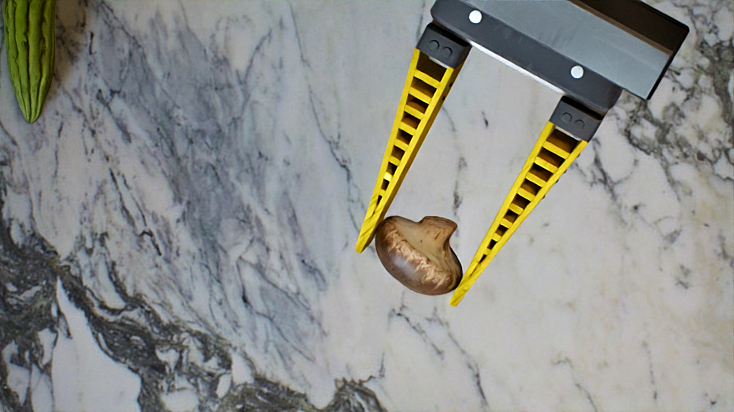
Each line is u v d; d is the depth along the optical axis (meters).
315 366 1.130
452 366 1.129
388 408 1.122
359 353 1.132
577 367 1.127
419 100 0.811
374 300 1.141
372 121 1.174
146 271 1.150
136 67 1.187
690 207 1.153
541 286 1.141
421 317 1.138
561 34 0.684
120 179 1.167
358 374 1.129
